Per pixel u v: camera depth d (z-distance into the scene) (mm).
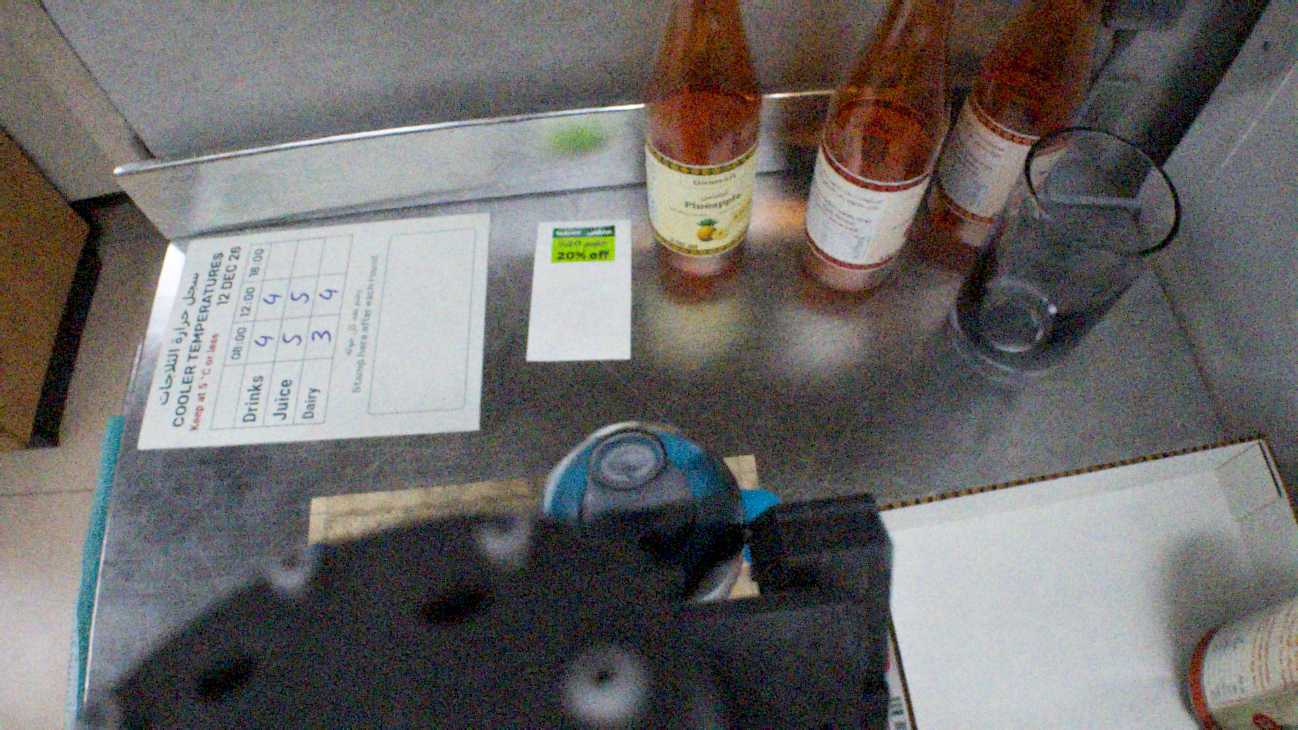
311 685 61
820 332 450
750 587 379
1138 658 354
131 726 60
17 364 1238
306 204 483
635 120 452
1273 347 406
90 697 356
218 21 378
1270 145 387
